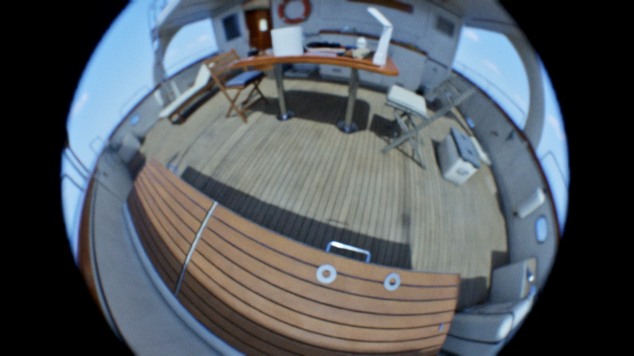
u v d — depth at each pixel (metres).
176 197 0.514
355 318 0.288
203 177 1.112
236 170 1.147
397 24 1.249
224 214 0.482
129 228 0.365
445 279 0.306
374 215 0.918
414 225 0.855
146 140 1.725
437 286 0.307
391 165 1.152
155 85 1.647
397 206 0.945
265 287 0.349
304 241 0.839
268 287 0.350
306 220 0.914
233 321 0.264
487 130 1.220
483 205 0.853
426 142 1.338
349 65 0.633
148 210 0.457
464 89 0.488
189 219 0.459
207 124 1.617
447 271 0.618
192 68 2.494
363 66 0.610
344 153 1.226
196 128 1.599
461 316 0.265
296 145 1.287
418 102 0.860
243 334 0.240
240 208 0.957
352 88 1.037
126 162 1.265
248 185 1.063
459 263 0.623
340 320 0.288
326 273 0.378
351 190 1.029
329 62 0.653
